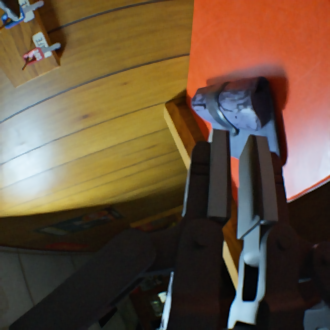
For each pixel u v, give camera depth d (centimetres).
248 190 7.5
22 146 47.5
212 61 33.4
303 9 11.6
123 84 43.6
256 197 6.5
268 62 20.4
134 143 68.1
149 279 466.7
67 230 144.1
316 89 15.2
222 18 24.5
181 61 42.8
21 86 32.4
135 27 31.5
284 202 6.5
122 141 64.4
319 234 41.1
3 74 27.9
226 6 22.1
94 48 32.6
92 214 125.4
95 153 64.9
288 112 20.7
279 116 22.6
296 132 20.4
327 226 41.6
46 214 98.9
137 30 32.3
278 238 5.3
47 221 110.1
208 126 46.8
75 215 116.6
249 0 17.5
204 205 6.6
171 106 54.4
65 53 31.0
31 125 42.8
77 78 37.2
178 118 52.9
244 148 8.7
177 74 46.3
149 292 453.5
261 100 22.9
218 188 6.5
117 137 61.5
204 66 37.1
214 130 7.9
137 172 90.4
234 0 19.9
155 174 100.2
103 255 5.3
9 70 26.5
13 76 27.9
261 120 24.0
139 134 64.3
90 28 28.5
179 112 53.8
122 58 37.1
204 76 38.9
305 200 44.9
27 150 49.8
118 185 96.4
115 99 47.0
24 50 24.9
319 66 13.5
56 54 29.6
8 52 23.5
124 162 77.7
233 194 45.2
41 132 46.4
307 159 19.8
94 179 81.6
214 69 34.0
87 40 30.5
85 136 55.2
